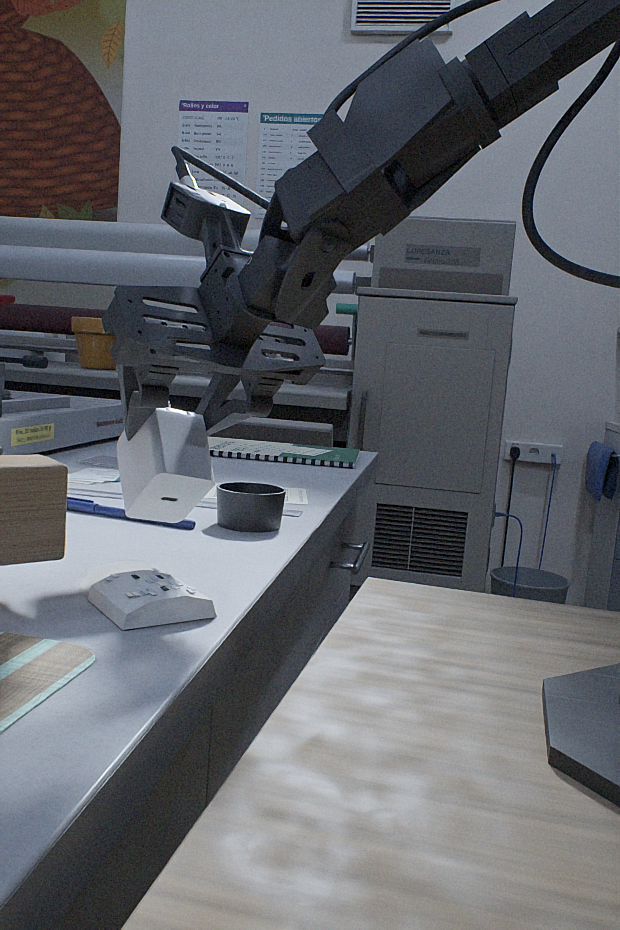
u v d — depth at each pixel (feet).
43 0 10.947
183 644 1.432
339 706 1.381
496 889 0.925
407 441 6.262
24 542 1.526
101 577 1.801
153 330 1.543
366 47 10.343
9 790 0.932
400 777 1.159
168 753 1.215
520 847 1.010
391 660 1.613
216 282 1.637
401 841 1.004
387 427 6.275
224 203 1.708
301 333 1.822
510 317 6.031
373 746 1.246
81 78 10.989
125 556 1.994
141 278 7.525
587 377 10.375
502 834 1.036
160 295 1.615
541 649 1.745
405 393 6.219
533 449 10.508
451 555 6.359
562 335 10.365
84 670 1.283
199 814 1.824
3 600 1.595
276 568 1.990
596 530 10.346
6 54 11.125
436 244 6.982
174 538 2.221
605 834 1.053
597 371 10.346
